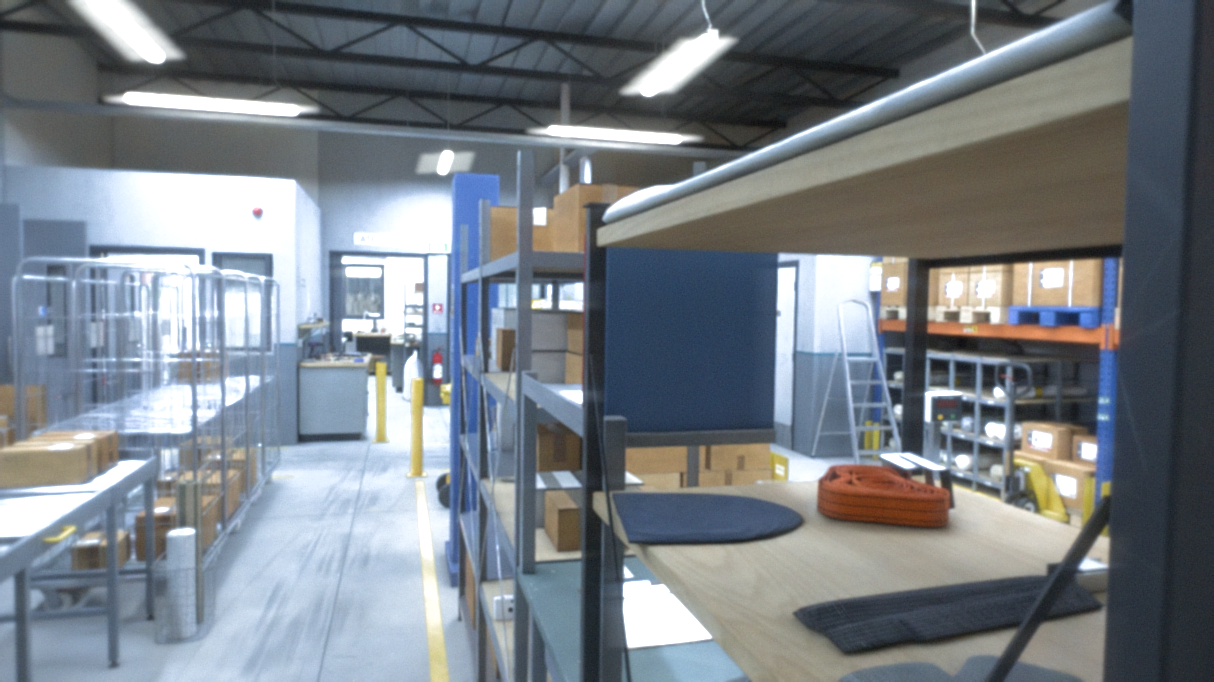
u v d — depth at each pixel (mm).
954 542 867
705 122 12919
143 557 4189
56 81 8934
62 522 2834
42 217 7841
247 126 11090
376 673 3380
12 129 7927
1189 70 252
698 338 1228
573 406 1344
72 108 7673
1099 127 324
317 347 10808
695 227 771
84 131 9727
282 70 10312
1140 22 269
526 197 1961
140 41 5612
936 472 4410
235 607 4075
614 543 943
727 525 888
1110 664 279
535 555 1925
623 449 1152
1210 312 257
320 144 11359
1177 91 256
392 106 11597
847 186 494
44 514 2967
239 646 3620
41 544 2669
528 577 1897
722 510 954
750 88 10830
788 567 775
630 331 1198
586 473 1070
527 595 1811
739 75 10443
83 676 3311
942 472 985
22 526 2780
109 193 7987
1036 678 529
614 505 1003
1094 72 298
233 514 4988
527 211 1963
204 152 10961
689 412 1230
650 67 10154
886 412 8576
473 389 4518
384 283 17055
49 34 7443
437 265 11886
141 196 8065
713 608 667
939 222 691
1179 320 255
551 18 8459
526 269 1970
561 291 10264
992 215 633
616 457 1150
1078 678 536
